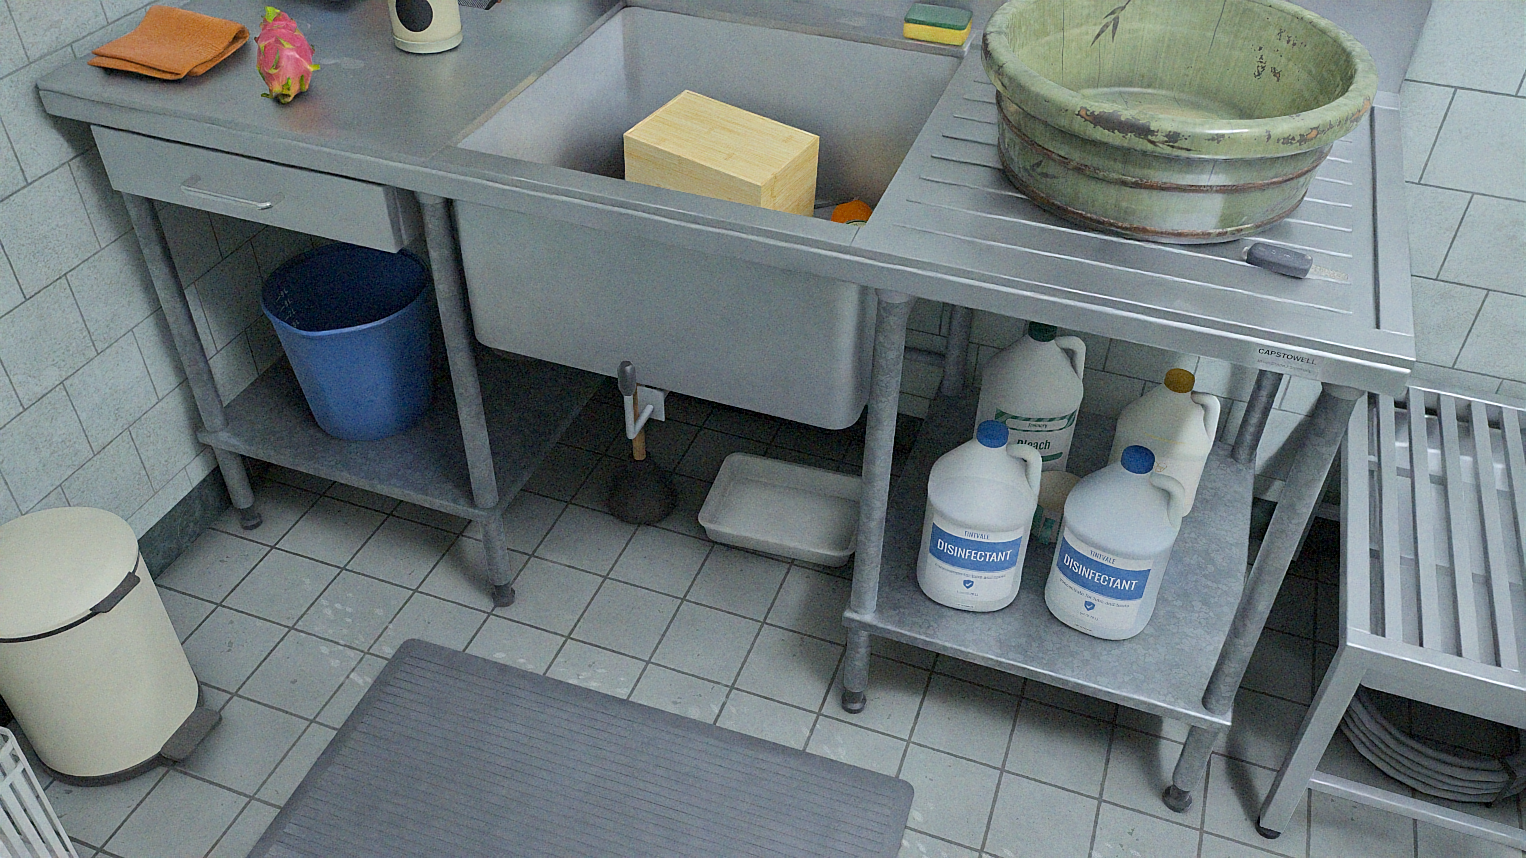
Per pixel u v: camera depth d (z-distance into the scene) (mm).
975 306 1415
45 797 1698
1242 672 1683
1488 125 1768
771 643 2137
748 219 1469
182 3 1979
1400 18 1703
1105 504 1728
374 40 1853
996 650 1822
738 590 2230
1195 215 1414
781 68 1981
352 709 2018
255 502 2387
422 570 2256
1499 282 1897
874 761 1956
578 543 2314
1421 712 2044
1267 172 1382
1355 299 1375
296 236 2379
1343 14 1724
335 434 2161
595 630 2153
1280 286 1393
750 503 2400
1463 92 1753
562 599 2207
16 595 1690
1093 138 1364
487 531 2072
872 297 1567
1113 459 2027
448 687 2051
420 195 1662
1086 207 1455
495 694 2040
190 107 1674
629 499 2335
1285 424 2177
